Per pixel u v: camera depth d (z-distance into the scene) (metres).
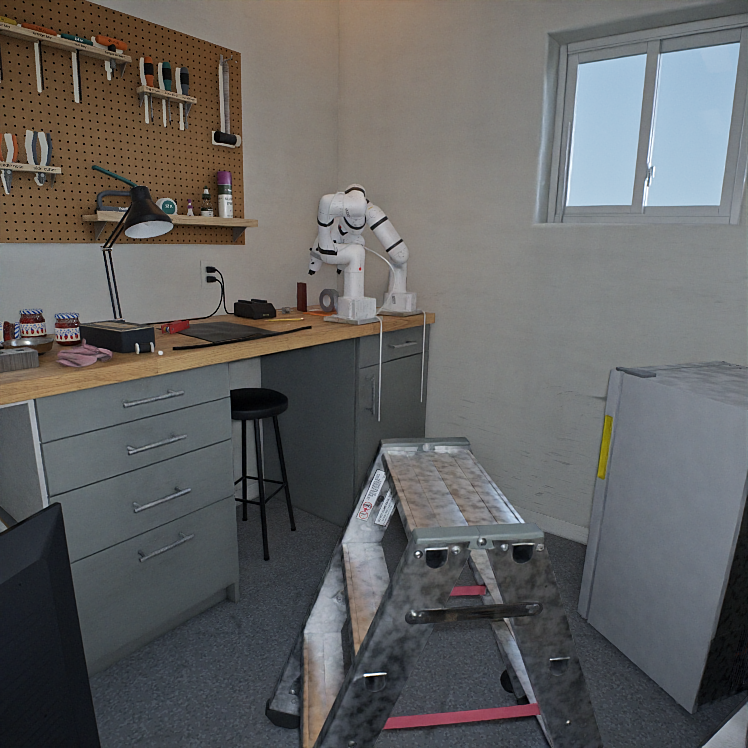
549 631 0.850
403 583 0.796
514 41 2.019
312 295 2.661
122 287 1.882
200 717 1.336
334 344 2.135
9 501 1.400
